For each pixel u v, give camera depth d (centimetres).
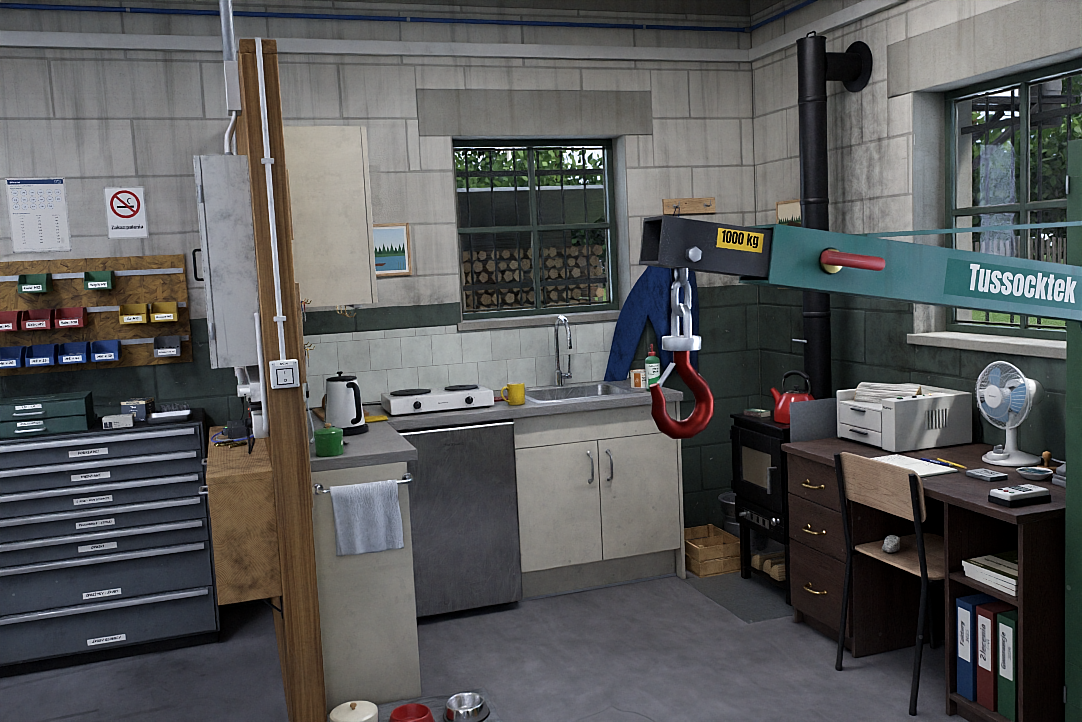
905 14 396.2
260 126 273.2
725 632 390.1
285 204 277.0
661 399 112.3
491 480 416.9
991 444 369.9
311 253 323.1
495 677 358.6
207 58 424.7
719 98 505.6
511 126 470.7
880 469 324.5
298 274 322.3
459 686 352.6
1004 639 293.2
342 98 444.3
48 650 381.1
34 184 406.6
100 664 389.2
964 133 403.1
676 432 113.0
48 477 376.0
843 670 350.5
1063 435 337.5
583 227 504.2
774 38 488.0
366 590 336.4
